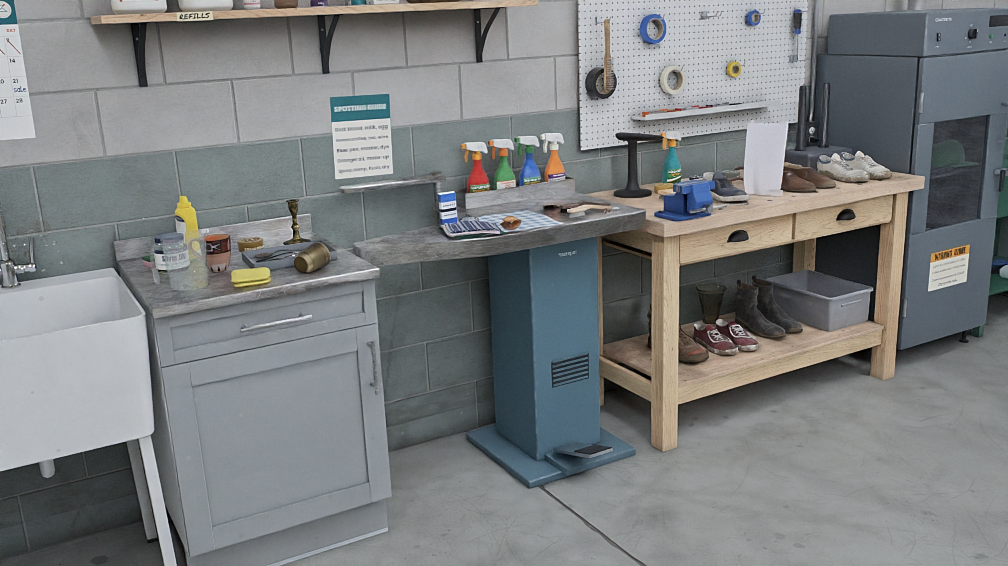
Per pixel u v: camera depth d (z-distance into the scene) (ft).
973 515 9.786
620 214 10.423
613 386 13.334
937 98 12.625
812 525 9.730
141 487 9.765
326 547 9.647
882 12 13.360
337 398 9.135
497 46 11.251
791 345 12.508
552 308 10.747
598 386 11.341
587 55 11.807
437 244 9.539
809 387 13.164
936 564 8.978
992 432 11.597
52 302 9.051
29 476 9.689
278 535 9.354
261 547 9.291
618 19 11.916
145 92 9.429
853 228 12.392
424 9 9.918
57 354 7.701
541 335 10.754
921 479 10.553
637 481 10.779
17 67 8.824
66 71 9.037
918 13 12.278
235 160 10.016
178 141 9.689
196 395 8.435
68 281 9.153
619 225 10.422
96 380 7.916
